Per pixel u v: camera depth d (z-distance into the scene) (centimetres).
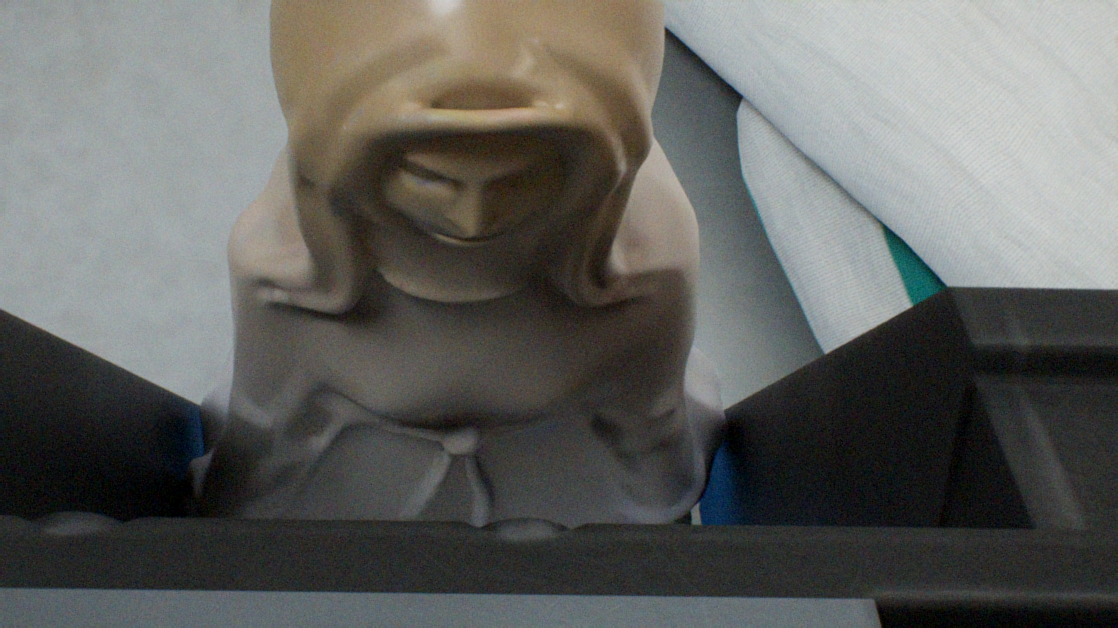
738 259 23.8
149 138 23.9
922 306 8.7
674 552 6.3
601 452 13.4
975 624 6.1
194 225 23.5
